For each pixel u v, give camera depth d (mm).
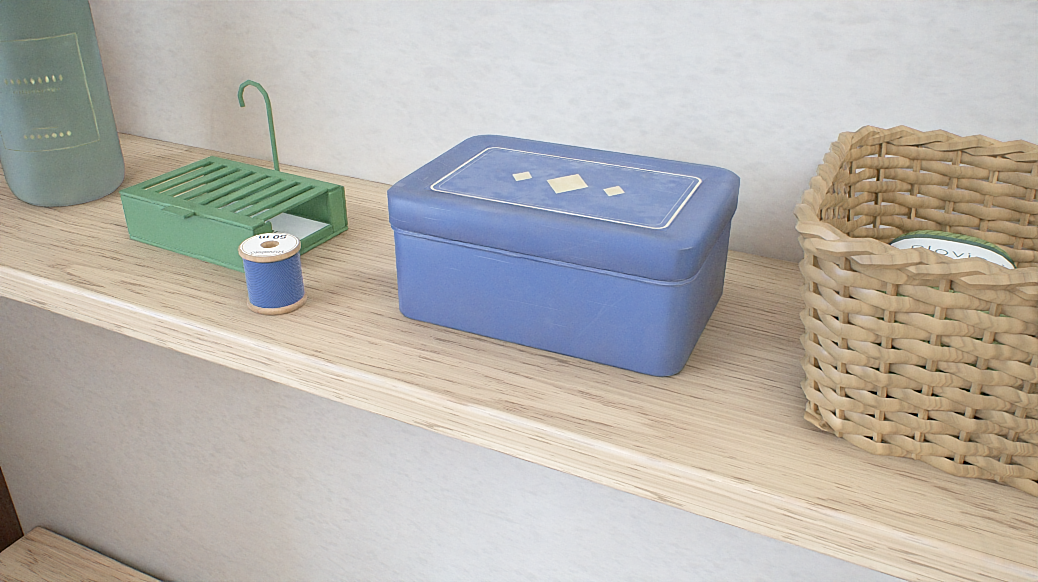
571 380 415
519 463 706
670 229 402
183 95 699
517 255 418
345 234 562
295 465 839
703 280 426
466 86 582
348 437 787
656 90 525
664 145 538
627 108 538
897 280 320
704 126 522
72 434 1000
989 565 315
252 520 911
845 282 331
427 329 457
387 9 584
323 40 617
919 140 436
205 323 461
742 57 495
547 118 565
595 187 447
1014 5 428
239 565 960
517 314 434
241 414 843
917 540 324
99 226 571
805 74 484
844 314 342
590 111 550
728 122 514
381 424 760
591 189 445
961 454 348
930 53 452
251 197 530
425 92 598
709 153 527
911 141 438
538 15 538
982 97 450
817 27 471
